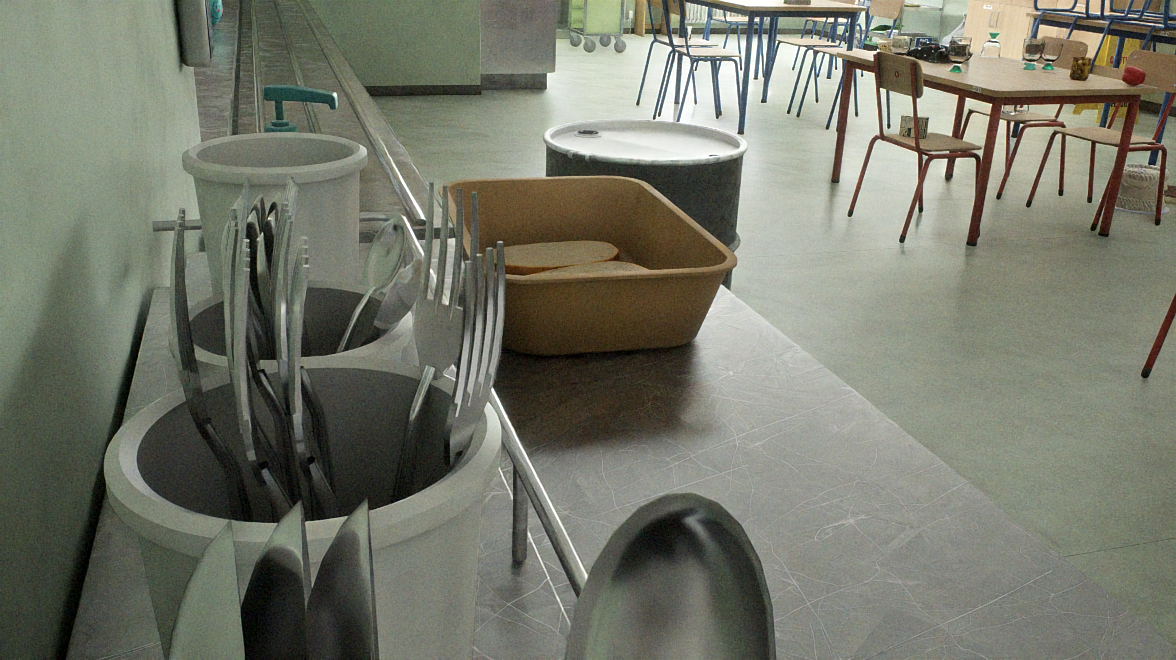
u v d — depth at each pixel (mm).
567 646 184
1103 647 567
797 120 6794
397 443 357
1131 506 2332
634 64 9138
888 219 4560
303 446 261
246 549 255
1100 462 2522
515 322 889
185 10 1288
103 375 566
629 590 183
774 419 815
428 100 7036
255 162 698
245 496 306
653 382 872
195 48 1307
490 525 489
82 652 397
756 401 844
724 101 7415
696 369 901
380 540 263
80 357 505
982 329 3338
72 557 452
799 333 3251
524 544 460
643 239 1137
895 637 569
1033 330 3345
